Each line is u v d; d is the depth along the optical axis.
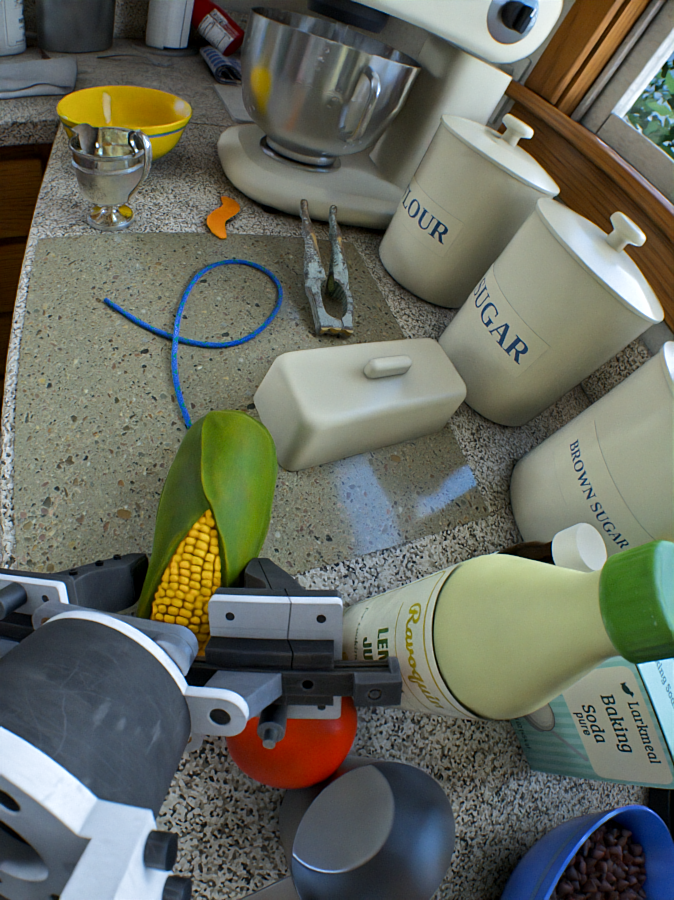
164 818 0.160
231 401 0.286
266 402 0.273
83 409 0.246
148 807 0.066
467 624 0.119
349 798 0.190
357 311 0.377
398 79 0.313
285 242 0.397
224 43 0.682
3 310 0.657
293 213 0.417
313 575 0.248
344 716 0.162
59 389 0.246
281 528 0.255
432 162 0.325
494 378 0.328
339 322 0.343
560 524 0.276
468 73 0.345
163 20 0.586
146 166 0.273
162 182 0.392
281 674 0.113
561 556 0.206
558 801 0.219
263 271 0.361
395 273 0.417
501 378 0.324
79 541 0.210
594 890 0.141
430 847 0.157
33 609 0.124
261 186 0.394
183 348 0.294
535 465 0.307
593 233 0.248
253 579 0.169
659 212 0.306
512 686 0.106
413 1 0.260
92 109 0.360
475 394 0.351
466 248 0.357
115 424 0.249
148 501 0.235
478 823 0.200
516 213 0.318
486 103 0.383
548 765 0.210
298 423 0.242
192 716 0.097
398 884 0.148
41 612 0.104
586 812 0.219
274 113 0.345
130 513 0.228
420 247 0.378
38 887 0.050
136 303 0.300
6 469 0.213
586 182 0.393
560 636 0.096
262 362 0.311
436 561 0.281
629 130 0.359
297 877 0.143
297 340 0.334
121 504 0.228
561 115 0.369
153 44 0.633
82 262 0.302
